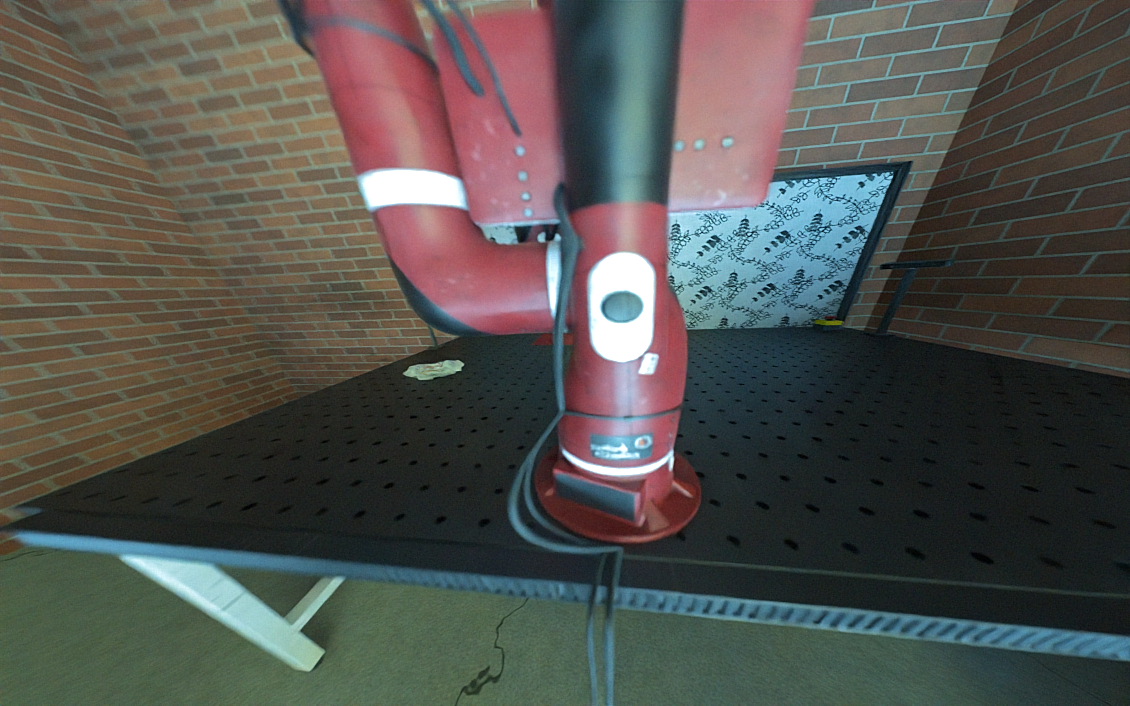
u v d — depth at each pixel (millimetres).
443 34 189
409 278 277
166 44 1145
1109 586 216
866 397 558
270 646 599
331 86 215
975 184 957
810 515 292
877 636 699
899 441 410
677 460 377
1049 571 228
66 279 1171
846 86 983
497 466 396
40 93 1122
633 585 235
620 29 147
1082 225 745
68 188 1178
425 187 245
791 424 470
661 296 221
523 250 272
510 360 968
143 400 1363
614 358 229
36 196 1111
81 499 368
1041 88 811
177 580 466
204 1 1068
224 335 1658
